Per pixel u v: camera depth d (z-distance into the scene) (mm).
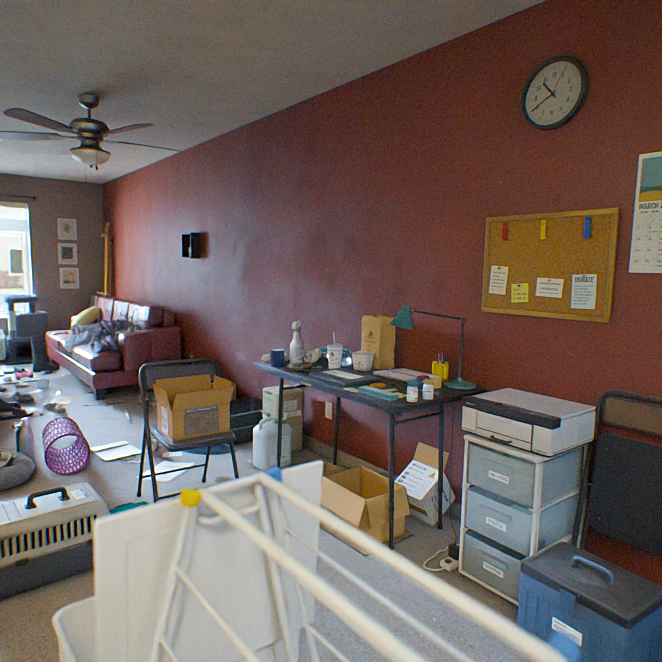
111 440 3889
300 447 3750
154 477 2587
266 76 3179
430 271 2816
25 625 1892
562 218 2215
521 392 2306
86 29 2586
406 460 3038
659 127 1919
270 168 4010
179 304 5570
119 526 805
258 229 4201
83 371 5239
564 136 2199
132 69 3105
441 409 2595
